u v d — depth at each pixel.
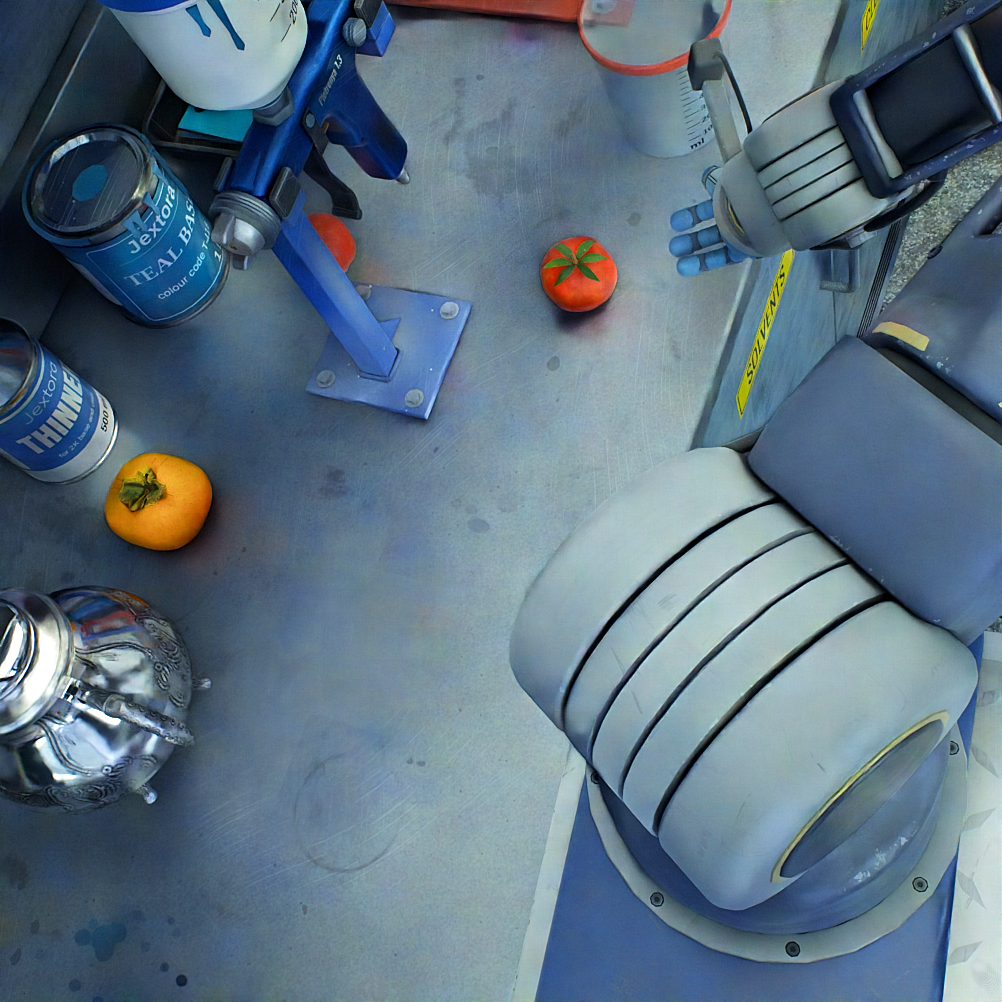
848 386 0.412
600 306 1.013
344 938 0.873
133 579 1.026
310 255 0.888
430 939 0.858
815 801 0.377
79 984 0.909
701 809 0.392
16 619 0.809
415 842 0.885
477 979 0.841
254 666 0.969
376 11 0.877
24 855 0.957
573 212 1.054
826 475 0.415
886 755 0.391
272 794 0.926
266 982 0.875
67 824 0.958
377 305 1.061
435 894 0.868
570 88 1.104
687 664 0.394
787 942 0.548
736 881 0.394
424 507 0.984
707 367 0.969
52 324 1.148
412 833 0.888
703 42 0.774
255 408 1.060
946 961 0.537
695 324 0.986
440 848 0.879
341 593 0.974
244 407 1.063
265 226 0.817
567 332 1.012
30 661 0.807
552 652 0.424
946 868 0.544
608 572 0.412
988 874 0.577
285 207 0.826
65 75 1.116
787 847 0.396
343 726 0.931
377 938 0.867
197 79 0.747
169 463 1.001
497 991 0.835
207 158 1.157
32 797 0.864
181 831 0.933
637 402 0.972
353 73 0.884
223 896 0.906
